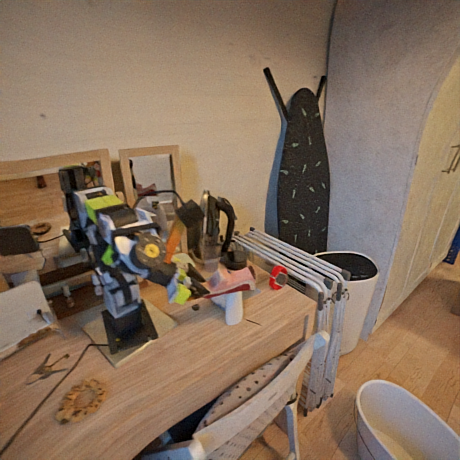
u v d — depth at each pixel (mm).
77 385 574
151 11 824
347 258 1450
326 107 1454
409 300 1950
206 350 691
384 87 1182
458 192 1841
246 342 713
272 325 768
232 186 1258
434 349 1550
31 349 688
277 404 704
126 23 793
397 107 1162
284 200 1322
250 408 545
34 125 737
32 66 703
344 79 1323
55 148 788
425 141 1159
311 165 1392
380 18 1152
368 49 1197
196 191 1146
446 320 1761
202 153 1107
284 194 1313
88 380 603
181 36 903
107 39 777
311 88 1374
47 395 571
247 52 1082
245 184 1303
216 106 1078
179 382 605
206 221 1056
